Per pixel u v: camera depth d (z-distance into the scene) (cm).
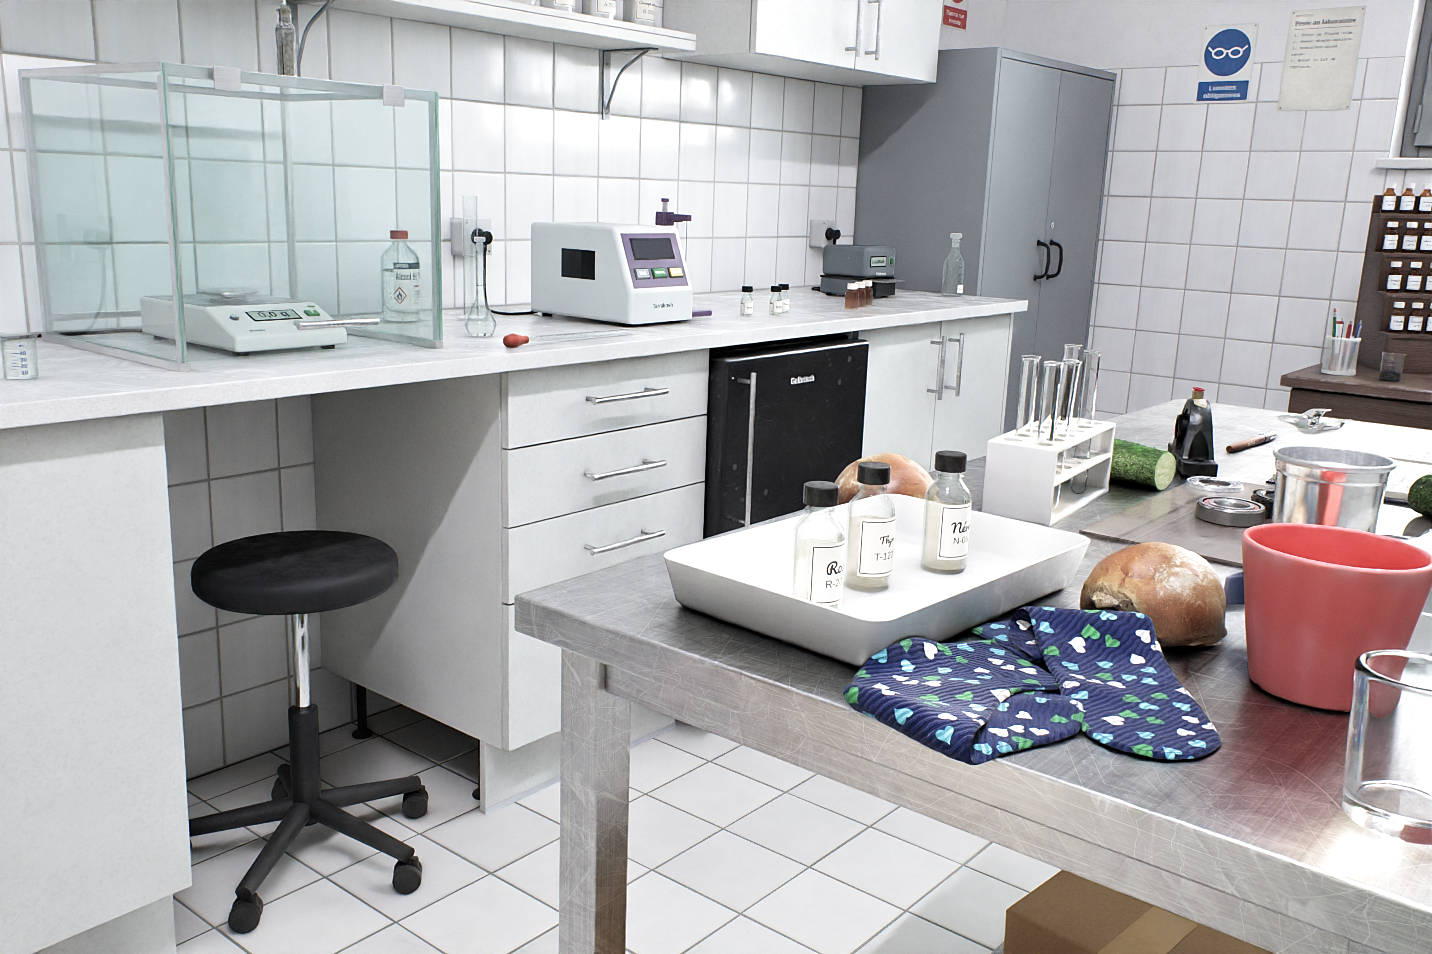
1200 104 409.1
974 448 354.9
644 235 257.5
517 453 219.6
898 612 91.0
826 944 201.1
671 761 262.8
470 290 254.7
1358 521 88.3
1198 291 418.3
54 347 197.3
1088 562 106.8
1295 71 389.6
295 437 253.5
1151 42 415.9
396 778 233.7
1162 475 134.1
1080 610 85.5
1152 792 65.6
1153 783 66.6
